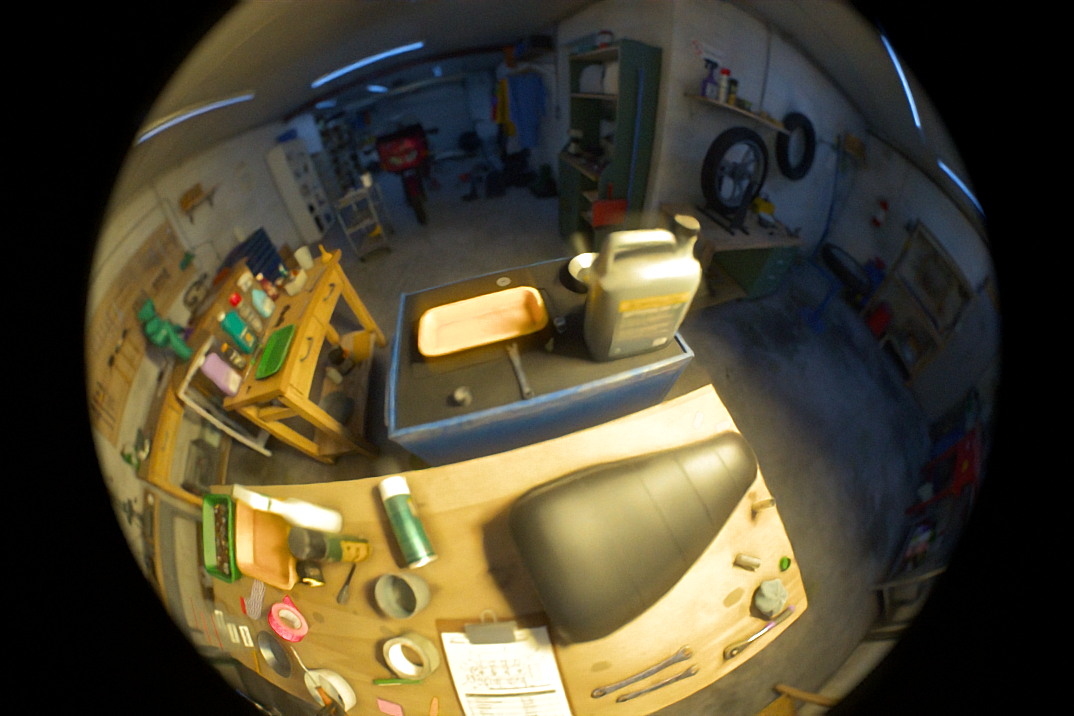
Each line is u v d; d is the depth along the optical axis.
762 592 0.283
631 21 0.865
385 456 1.343
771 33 0.496
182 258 0.867
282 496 0.447
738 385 1.533
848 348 1.637
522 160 3.404
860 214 1.695
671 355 0.566
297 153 2.414
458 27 1.466
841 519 0.809
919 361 0.980
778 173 1.536
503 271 0.773
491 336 0.566
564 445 0.567
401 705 0.159
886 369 1.407
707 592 0.336
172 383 0.602
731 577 0.343
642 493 0.414
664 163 1.407
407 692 0.192
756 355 1.671
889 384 1.294
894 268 1.196
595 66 1.250
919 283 0.953
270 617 0.168
